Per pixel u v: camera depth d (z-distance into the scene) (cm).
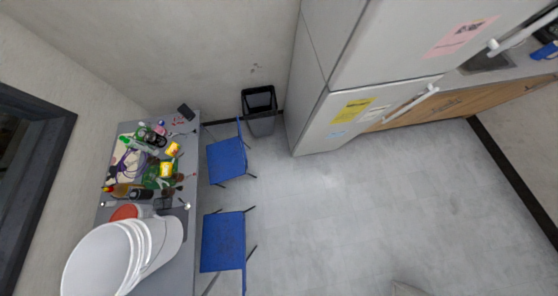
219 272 125.3
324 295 132.7
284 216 155.8
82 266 56.6
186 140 107.8
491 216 151.2
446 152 175.5
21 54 71.6
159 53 97.2
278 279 137.5
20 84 70.1
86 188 90.2
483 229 147.4
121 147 106.7
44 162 74.3
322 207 157.9
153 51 95.4
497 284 132.5
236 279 138.2
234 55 107.9
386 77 60.0
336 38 52.7
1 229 64.0
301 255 143.5
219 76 123.3
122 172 99.5
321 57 66.0
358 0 40.3
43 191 72.3
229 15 84.3
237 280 138.0
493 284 132.6
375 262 140.2
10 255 60.6
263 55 112.1
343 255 142.7
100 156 100.2
